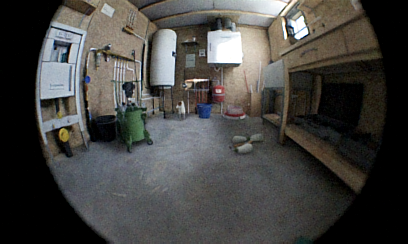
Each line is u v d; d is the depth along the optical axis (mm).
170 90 2329
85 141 466
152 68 1769
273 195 342
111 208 155
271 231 139
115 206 181
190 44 2147
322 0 364
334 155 242
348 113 366
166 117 1909
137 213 207
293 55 658
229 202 354
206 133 1257
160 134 1153
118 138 868
